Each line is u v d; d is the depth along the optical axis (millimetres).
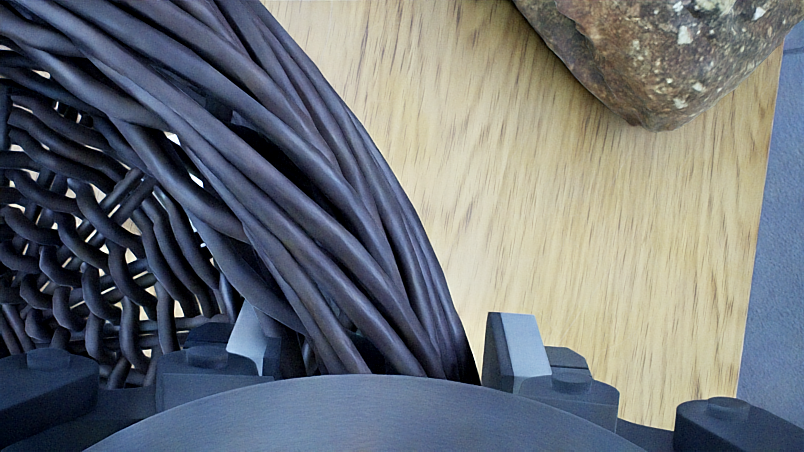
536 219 618
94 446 119
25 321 326
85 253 313
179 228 309
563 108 629
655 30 583
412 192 586
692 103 608
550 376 214
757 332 1475
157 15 211
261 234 216
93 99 218
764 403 1517
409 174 585
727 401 203
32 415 190
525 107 618
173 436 112
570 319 626
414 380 118
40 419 192
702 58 593
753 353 1493
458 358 236
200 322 317
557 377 208
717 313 671
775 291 1433
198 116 212
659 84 599
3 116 314
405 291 225
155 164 221
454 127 598
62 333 322
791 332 1444
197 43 213
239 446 106
